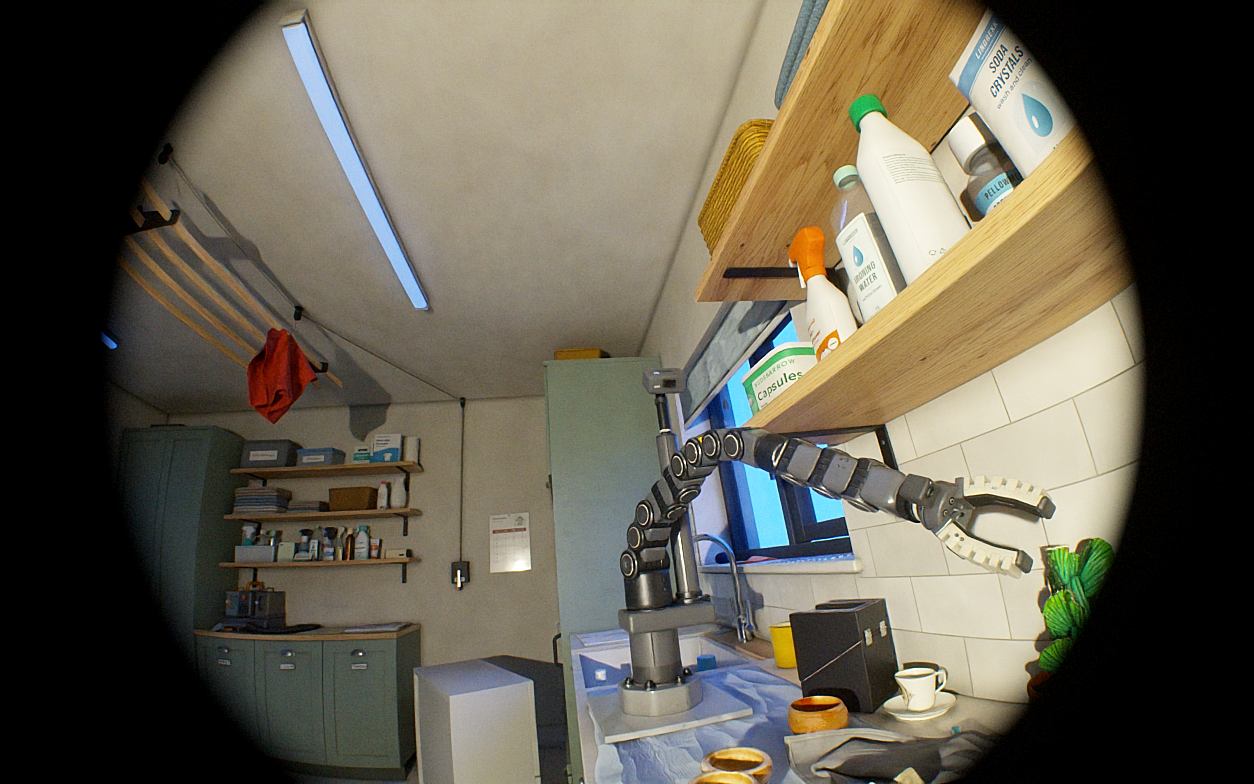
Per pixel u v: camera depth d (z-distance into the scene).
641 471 2.370
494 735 1.624
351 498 3.118
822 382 0.572
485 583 3.244
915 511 0.415
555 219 1.930
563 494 2.276
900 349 0.493
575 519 2.237
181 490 2.717
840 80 0.553
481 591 3.219
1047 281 0.374
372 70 1.224
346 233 1.841
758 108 1.271
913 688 0.616
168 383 2.852
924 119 0.615
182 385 2.911
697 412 2.052
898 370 0.559
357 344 2.716
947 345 0.497
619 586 2.141
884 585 0.843
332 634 2.545
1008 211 0.302
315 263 1.983
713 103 1.480
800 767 0.522
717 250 0.902
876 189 0.466
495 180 1.696
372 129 1.411
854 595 0.938
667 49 1.288
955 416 0.673
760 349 1.746
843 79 0.552
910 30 0.484
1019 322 0.456
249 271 1.954
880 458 0.855
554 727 2.917
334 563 2.908
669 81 1.391
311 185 1.578
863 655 0.694
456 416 3.699
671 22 1.211
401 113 1.376
